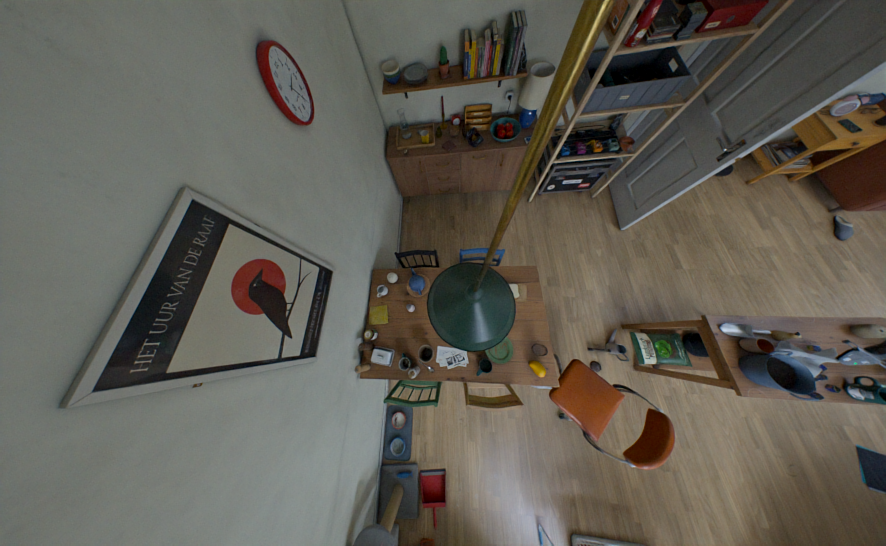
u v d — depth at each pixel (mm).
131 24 501
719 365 1354
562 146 2040
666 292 2144
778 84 1302
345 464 1335
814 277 2059
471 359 1451
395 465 1886
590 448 1803
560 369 1847
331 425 1191
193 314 578
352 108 1530
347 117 1451
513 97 1980
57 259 401
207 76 640
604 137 2063
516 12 1447
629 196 2305
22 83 377
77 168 423
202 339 597
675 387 1882
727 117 1525
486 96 1972
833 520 1554
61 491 405
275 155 857
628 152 1997
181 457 564
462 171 2261
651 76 1624
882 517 1536
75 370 417
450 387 2062
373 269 1773
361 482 1549
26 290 374
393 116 2155
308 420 1012
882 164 1953
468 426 1942
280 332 846
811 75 1188
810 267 2090
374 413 1792
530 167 154
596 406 1472
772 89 1324
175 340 544
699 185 2493
